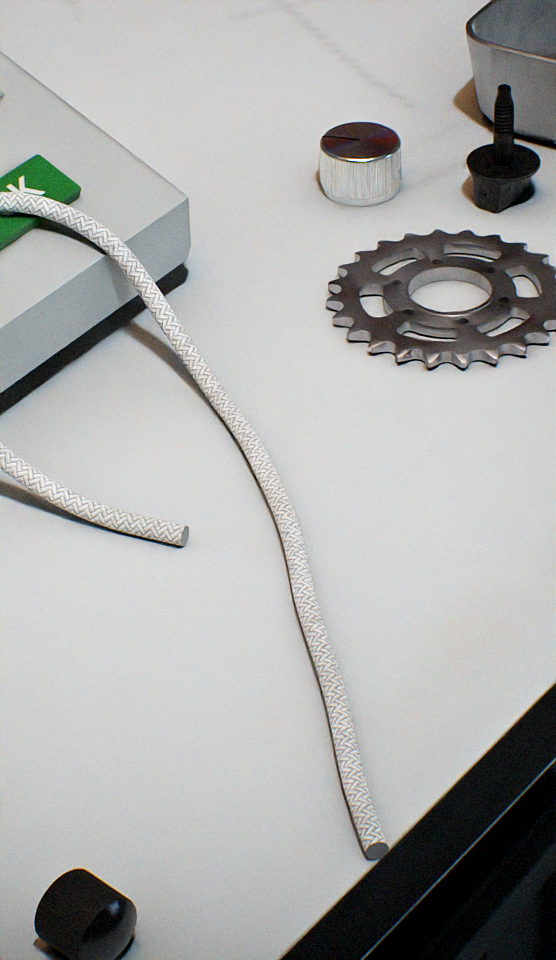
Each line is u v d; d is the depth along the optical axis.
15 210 0.766
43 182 0.780
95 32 0.954
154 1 0.972
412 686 0.658
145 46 0.943
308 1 0.966
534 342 0.777
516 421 0.747
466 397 0.758
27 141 0.796
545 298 0.790
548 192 0.848
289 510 0.710
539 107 0.861
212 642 0.675
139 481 0.733
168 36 0.948
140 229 0.783
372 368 0.772
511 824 1.360
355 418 0.752
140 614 0.686
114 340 0.791
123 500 0.726
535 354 0.774
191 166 0.872
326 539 0.708
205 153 0.879
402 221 0.838
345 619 0.680
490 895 1.253
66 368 0.780
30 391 0.771
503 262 0.807
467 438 0.742
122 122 0.898
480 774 0.638
